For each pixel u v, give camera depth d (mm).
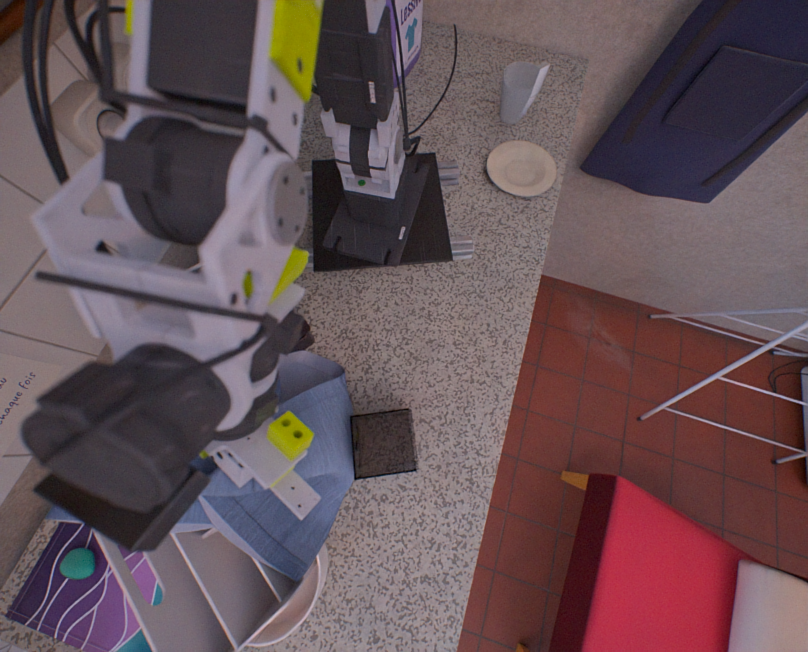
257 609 359
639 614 834
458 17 767
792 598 745
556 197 632
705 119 709
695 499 1292
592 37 723
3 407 414
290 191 168
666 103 719
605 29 704
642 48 714
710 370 1458
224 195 147
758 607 775
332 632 414
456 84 723
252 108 148
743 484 1313
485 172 648
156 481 136
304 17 157
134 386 138
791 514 1282
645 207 1072
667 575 859
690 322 1394
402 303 557
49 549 434
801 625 724
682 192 892
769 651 732
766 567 800
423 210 573
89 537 439
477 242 597
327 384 452
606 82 791
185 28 147
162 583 328
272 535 381
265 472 250
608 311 1537
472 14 753
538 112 702
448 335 541
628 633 823
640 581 858
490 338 540
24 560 431
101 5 138
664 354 1477
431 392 511
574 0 678
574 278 1541
